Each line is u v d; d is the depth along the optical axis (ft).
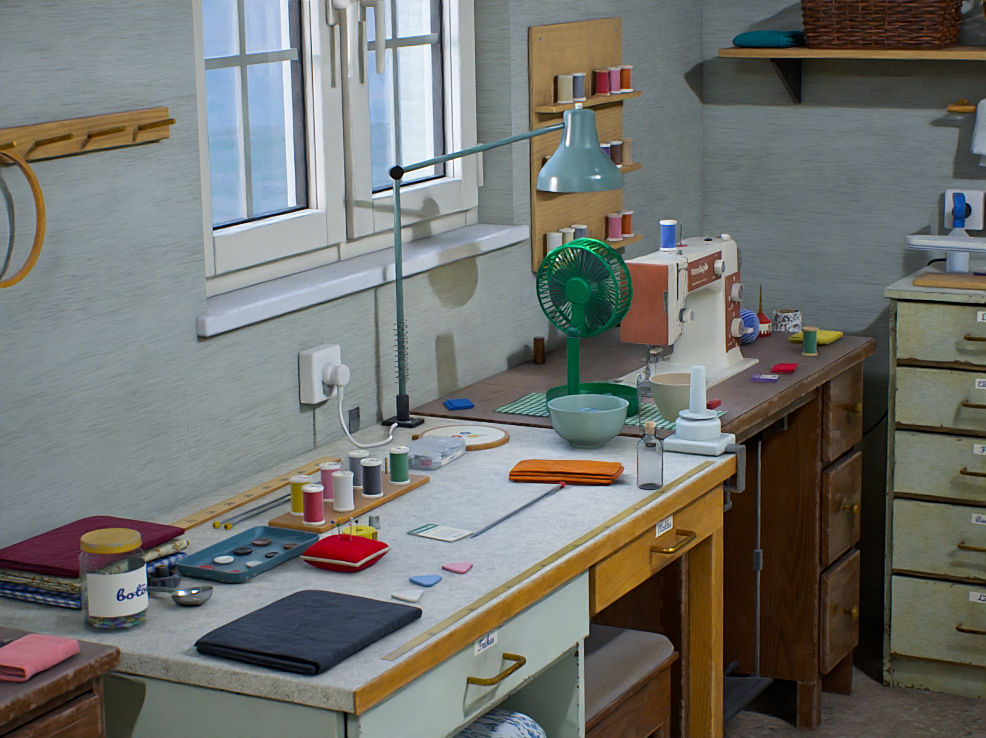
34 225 9.055
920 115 14.927
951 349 13.795
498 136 13.014
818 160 15.343
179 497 10.160
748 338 13.650
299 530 9.651
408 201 12.246
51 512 9.309
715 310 12.962
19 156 8.757
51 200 9.142
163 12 9.745
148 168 9.737
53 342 9.230
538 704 9.760
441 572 8.999
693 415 10.917
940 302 14.610
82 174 9.316
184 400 10.133
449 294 12.415
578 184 11.445
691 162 15.574
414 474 10.630
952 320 13.754
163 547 9.047
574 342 11.609
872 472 15.613
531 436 11.376
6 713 7.205
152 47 9.692
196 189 10.084
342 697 7.652
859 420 13.885
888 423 14.158
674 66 15.147
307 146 11.444
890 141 15.065
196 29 10.274
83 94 9.278
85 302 9.405
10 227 8.919
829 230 15.407
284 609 8.353
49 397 9.235
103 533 8.385
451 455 10.836
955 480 13.955
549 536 9.500
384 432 11.533
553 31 13.276
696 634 11.169
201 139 10.383
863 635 15.590
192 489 10.250
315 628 8.114
